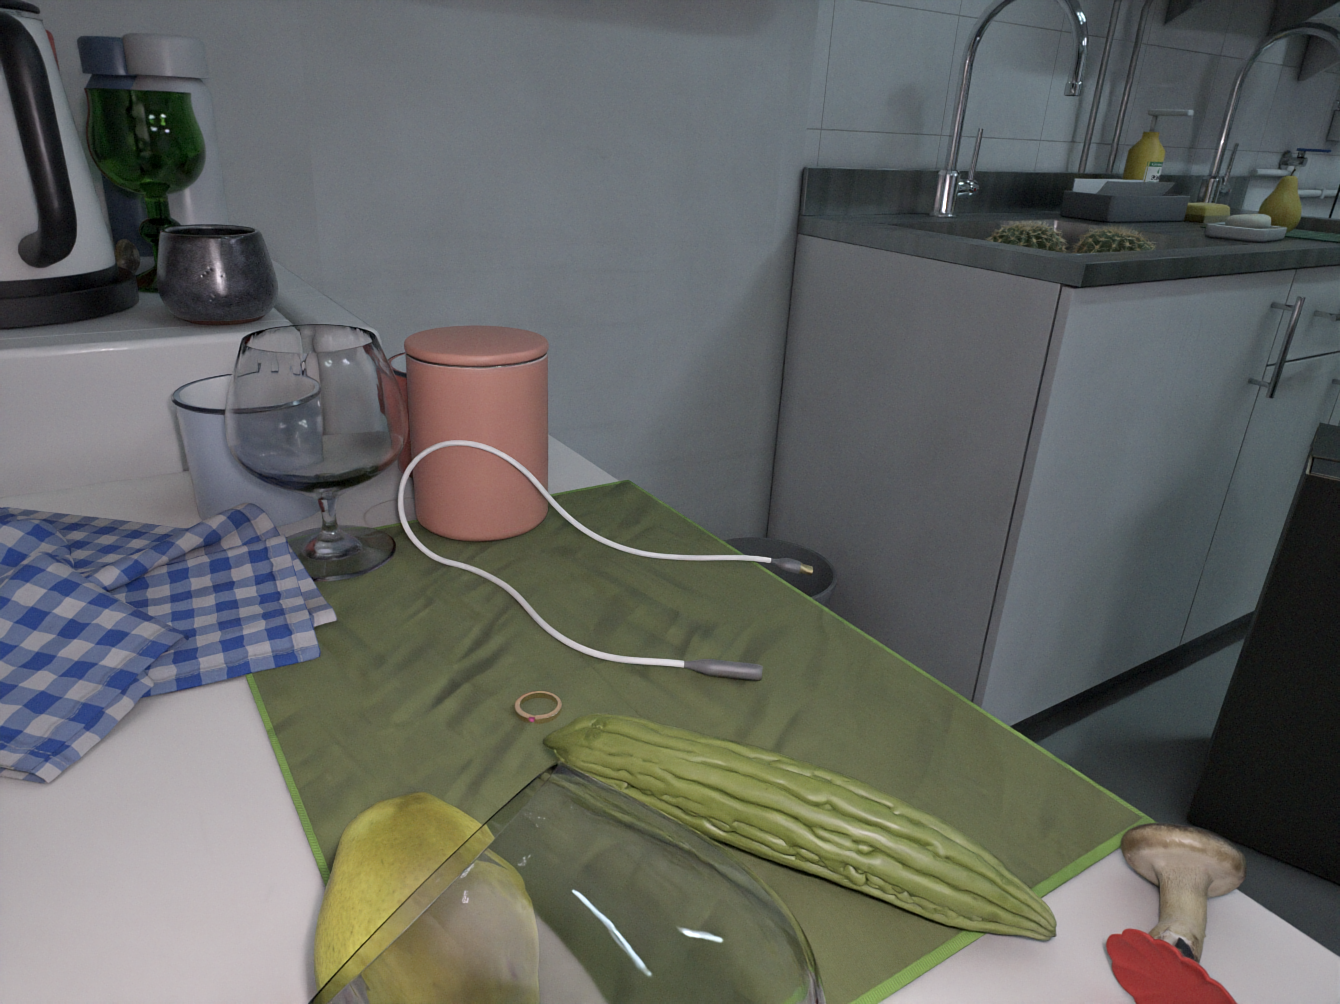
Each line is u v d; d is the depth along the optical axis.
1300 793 1.339
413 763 0.376
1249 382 1.532
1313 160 2.486
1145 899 0.329
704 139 1.427
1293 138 2.389
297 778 0.364
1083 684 1.596
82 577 0.451
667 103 1.371
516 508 0.565
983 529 1.362
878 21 1.530
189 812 0.346
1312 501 1.226
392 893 0.226
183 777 0.364
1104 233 1.397
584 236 1.373
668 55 1.345
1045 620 1.441
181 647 0.441
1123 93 1.905
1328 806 1.321
